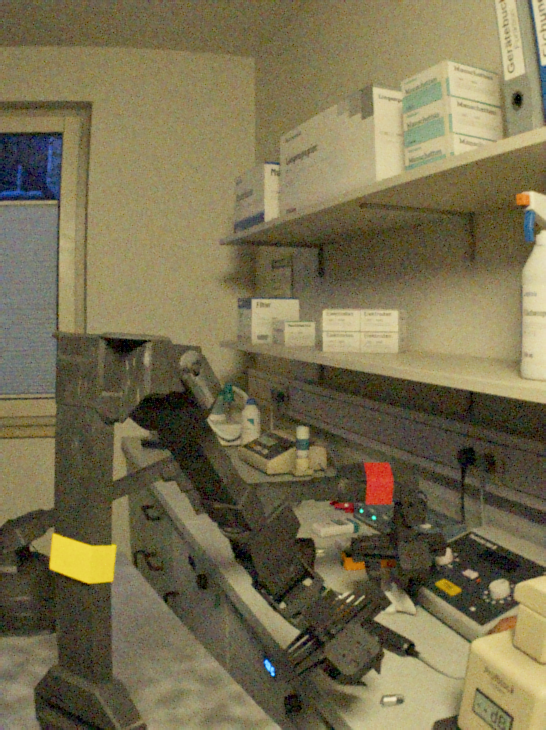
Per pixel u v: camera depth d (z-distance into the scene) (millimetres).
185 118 2850
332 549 1413
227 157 2920
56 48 2646
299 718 951
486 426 1387
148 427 555
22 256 2781
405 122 1257
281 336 1994
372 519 1545
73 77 2682
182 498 1825
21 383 2816
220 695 758
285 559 668
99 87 2721
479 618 936
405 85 1245
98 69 2713
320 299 2323
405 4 1675
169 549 1914
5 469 2695
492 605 958
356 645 633
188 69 2838
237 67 2907
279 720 1039
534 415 1299
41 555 969
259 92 2878
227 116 2908
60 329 2835
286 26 2540
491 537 1176
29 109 2745
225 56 2886
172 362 483
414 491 985
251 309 2104
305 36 2360
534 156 891
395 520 1021
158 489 1926
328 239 2126
